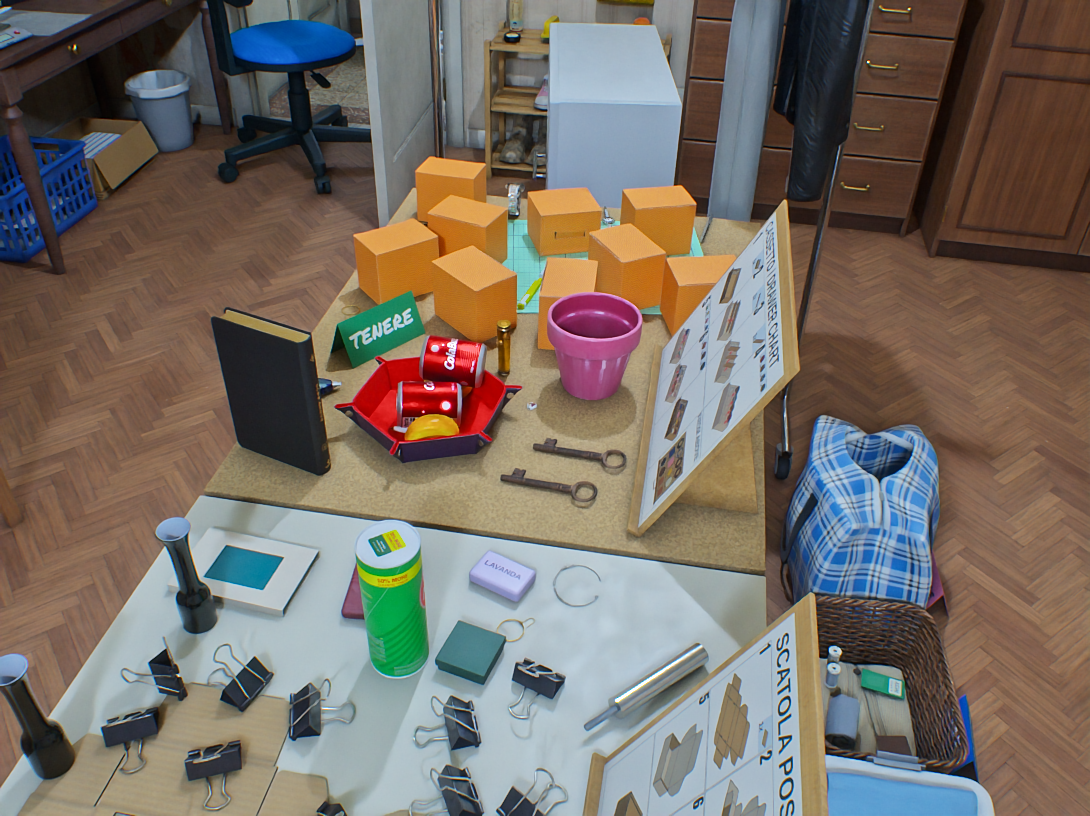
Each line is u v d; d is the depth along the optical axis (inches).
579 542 47.49
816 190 75.29
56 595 81.14
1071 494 95.78
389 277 63.96
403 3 132.32
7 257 127.20
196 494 91.96
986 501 94.58
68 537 86.72
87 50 124.30
